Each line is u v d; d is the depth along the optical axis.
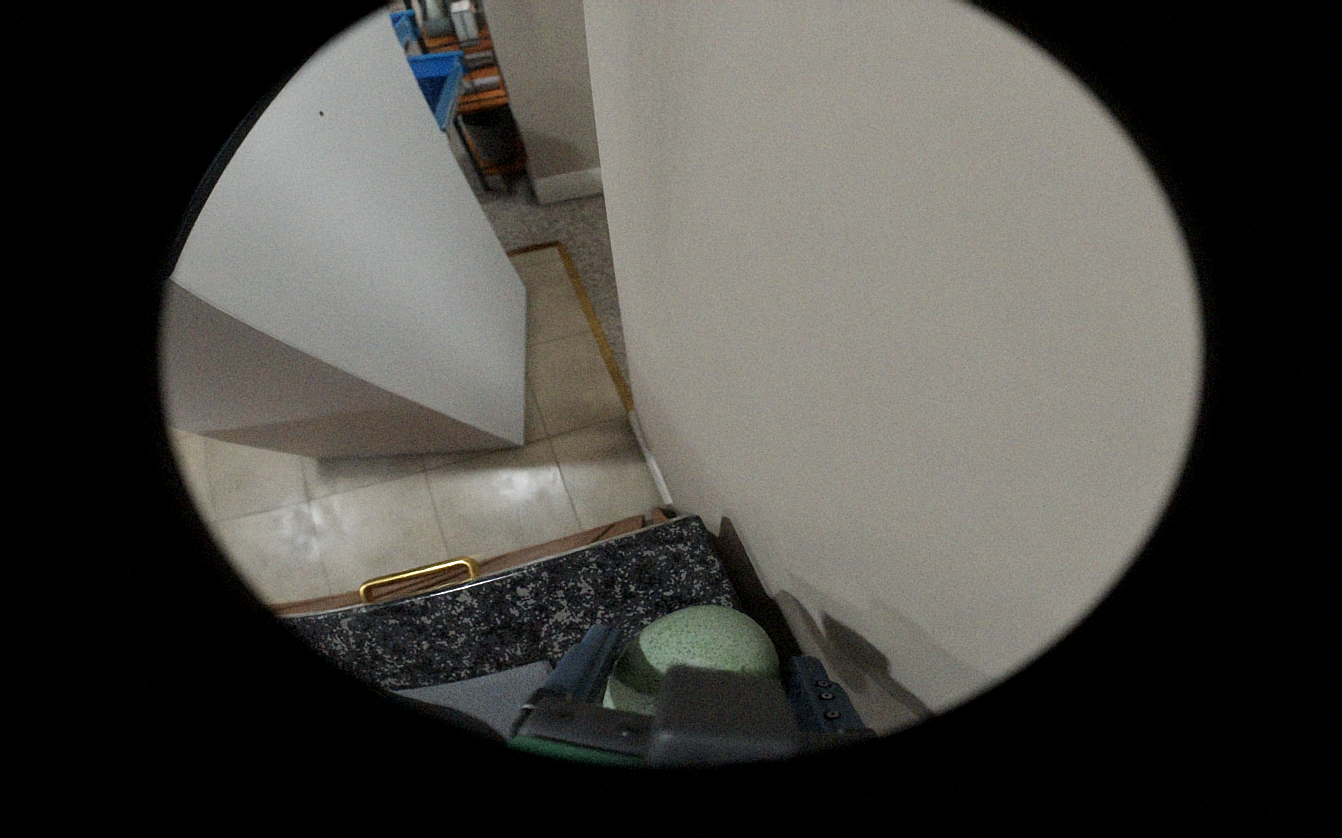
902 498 0.089
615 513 1.099
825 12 0.056
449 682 0.219
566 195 1.515
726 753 0.060
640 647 0.143
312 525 1.020
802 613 0.213
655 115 0.139
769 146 0.086
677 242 0.173
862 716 0.174
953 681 0.089
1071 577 0.052
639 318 0.357
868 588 0.122
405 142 0.605
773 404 0.141
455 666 0.224
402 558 1.009
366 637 0.226
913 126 0.053
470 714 0.209
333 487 1.068
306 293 0.391
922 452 0.078
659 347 0.317
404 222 0.603
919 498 0.083
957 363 0.062
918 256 0.062
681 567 0.260
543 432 1.177
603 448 1.169
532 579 0.251
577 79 1.097
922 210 0.057
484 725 0.206
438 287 0.714
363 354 0.484
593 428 1.191
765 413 0.152
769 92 0.078
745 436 0.188
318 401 0.553
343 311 0.451
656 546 0.265
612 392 1.239
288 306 0.365
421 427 0.783
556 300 1.357
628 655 0.143
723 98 0.094
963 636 0.081
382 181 0.541
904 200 0.060
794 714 0.119
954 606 0.082
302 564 0.973
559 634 0.238
